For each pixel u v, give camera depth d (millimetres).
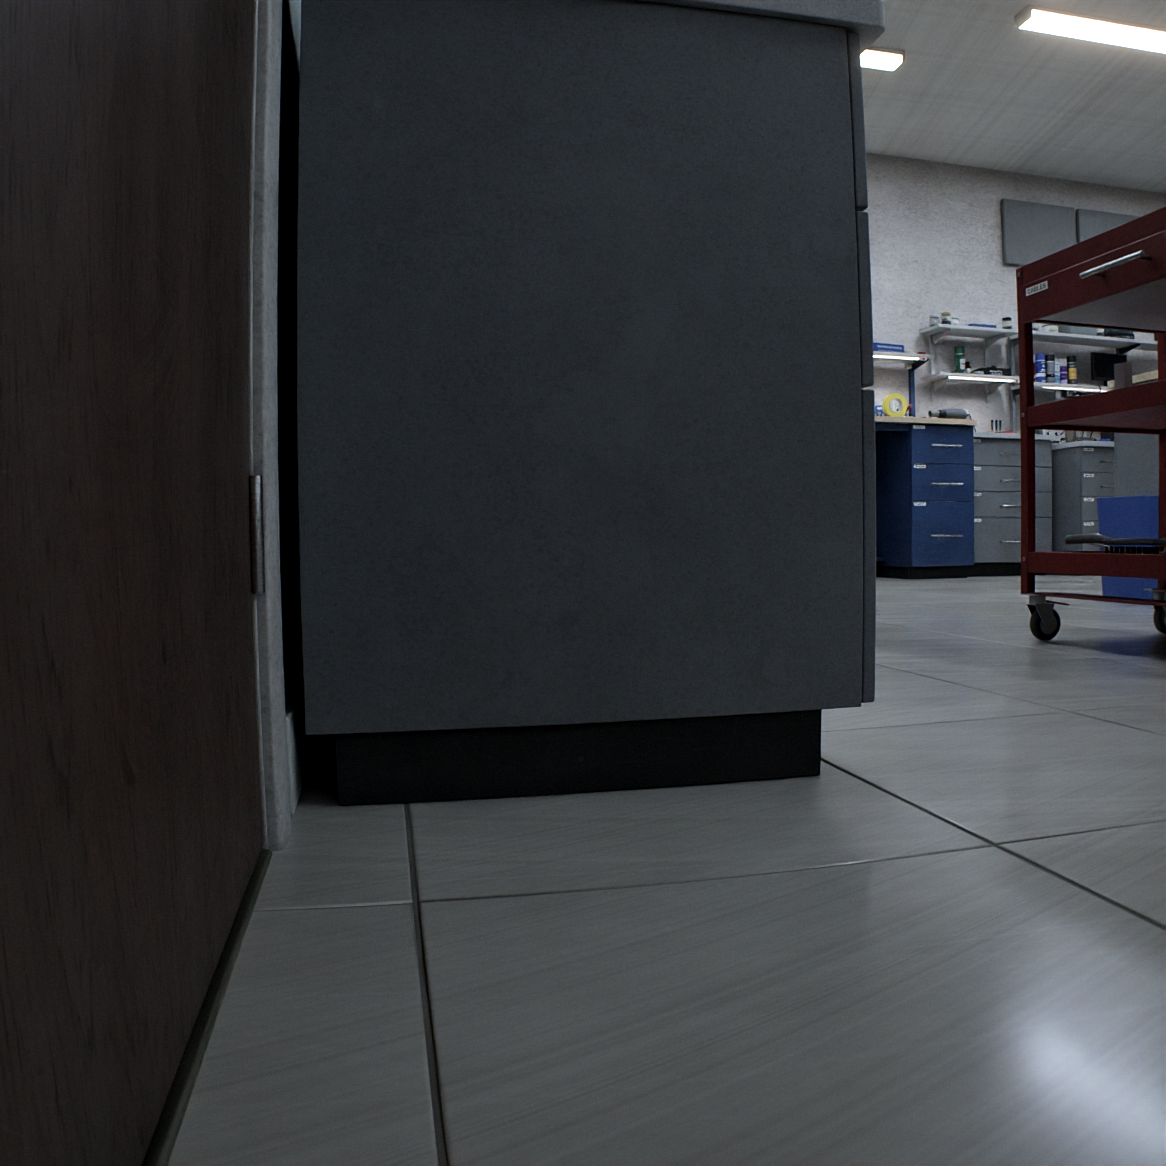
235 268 635
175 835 425
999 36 4236
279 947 552
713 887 649
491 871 692
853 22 898
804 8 887
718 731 928
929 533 5183
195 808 473
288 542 977
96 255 317
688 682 909
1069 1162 330
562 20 854
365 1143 361
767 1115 375
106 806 320
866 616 942
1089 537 1954
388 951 550
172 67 424
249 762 669
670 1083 404
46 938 253
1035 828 743
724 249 894
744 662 919
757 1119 373
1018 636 2187
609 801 878
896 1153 344
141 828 366
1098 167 5781
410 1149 357
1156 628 2154
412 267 843
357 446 843
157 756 399
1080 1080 383
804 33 898
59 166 275
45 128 261
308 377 831
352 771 866
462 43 839
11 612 241
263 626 725
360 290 835
